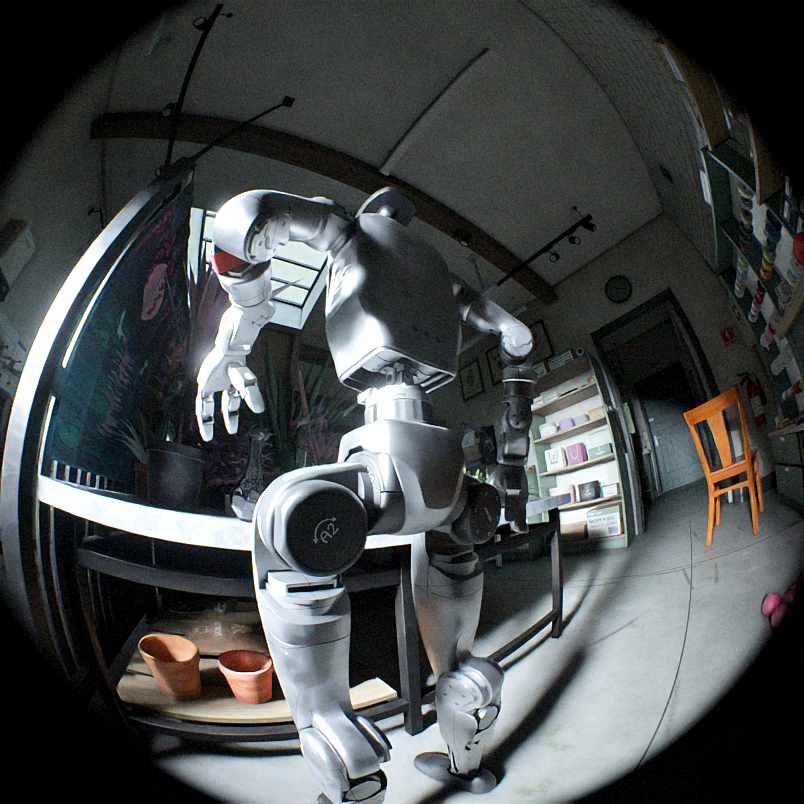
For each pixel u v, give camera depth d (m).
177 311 0.968
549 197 1.895
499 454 0.484
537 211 2.065
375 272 0.331
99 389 0.405
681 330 1.686
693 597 0.404
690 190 0.828
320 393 5.640
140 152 0.941
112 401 0.485
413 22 0.567
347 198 1.984
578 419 2.508
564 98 0.957
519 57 0.731
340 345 0.359
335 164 1.521
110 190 1.072
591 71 0.624
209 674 0.307
